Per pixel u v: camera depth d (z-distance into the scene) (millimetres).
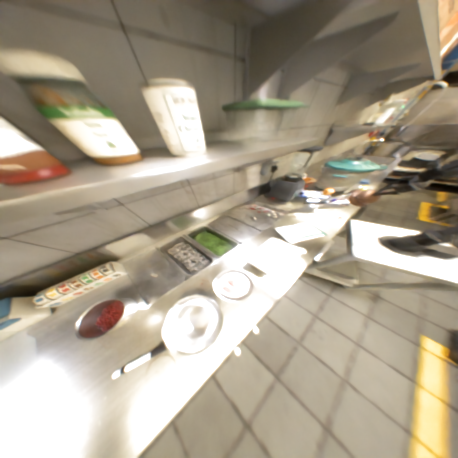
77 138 175
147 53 243
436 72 717
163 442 611
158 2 214
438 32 392
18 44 176
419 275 581
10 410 277
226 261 554
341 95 728
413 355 801
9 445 246
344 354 816
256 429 628
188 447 599
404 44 448
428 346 830
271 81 426
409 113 2465
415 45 458
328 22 241
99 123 168
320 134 924
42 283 439
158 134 346
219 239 741
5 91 193
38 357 340
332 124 924
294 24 263
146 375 308
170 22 234
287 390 715
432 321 928
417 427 616
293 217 786
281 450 586
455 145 2380
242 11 273
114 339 363
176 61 272
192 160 230
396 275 1205
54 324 397
